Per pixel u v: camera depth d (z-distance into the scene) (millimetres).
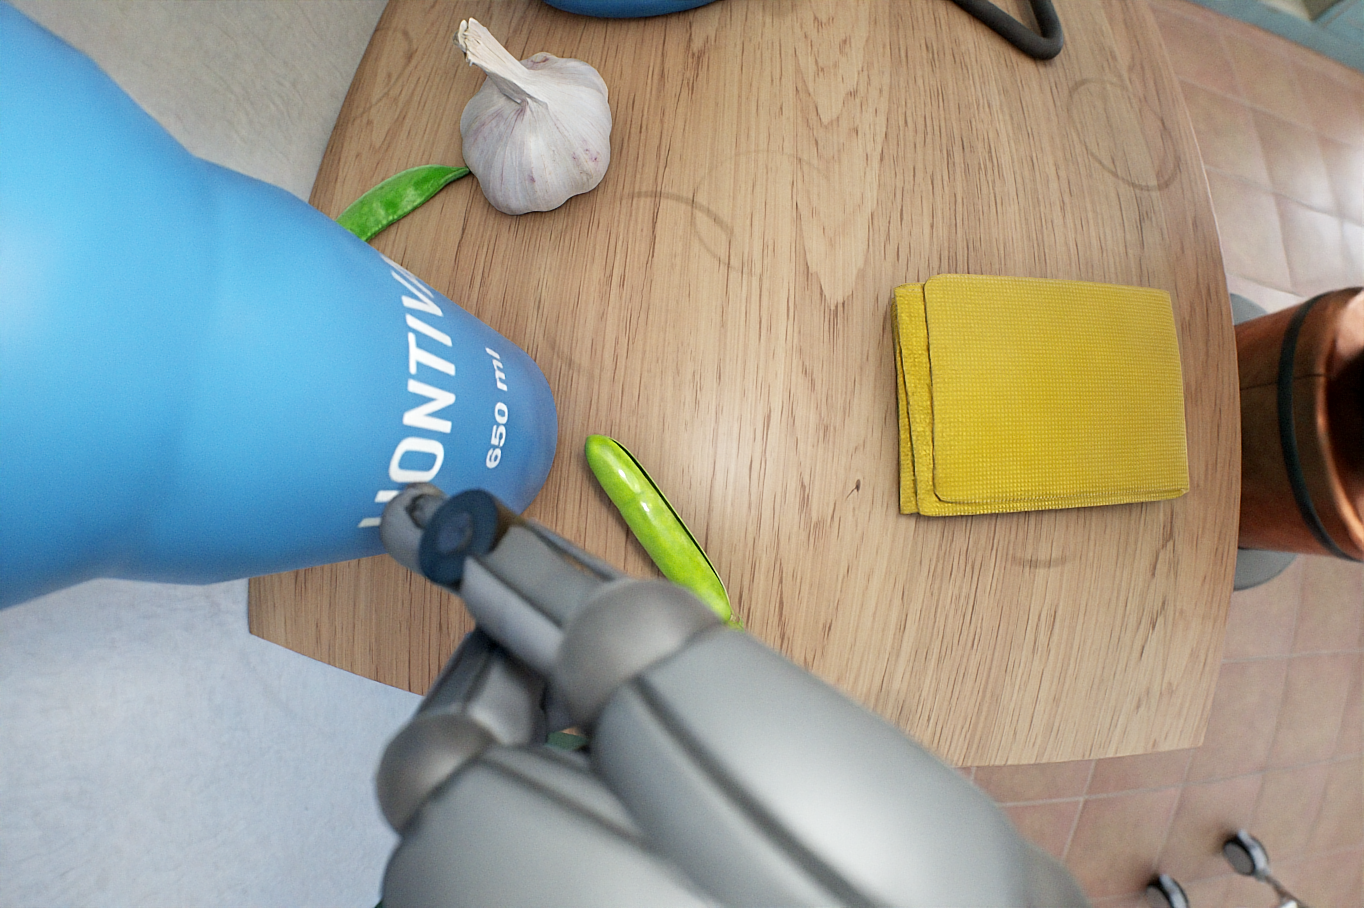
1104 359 118
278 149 165
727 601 137
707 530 154
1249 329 245
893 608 144
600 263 164
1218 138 840
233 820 155
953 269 148
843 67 157
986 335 125
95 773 99
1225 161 835
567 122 128
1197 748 771
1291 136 792
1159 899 695
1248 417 230
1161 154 136
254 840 164
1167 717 124
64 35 70
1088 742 129
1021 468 121
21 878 67
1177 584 128
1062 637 135
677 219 162
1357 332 166
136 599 126
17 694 80
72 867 83
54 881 76
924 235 150
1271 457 212
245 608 179
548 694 81
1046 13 136
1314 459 180
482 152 134
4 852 65
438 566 57
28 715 82
